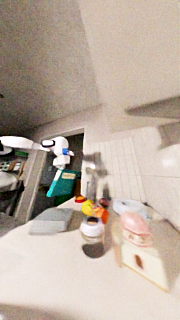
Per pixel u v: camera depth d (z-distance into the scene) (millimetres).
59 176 446
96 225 202
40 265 162
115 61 81
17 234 244
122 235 189
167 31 63
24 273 149
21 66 727
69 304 114
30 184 1129
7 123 1562
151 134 360
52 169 3708
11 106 1163
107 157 773
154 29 63
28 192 1093
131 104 130
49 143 462
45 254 184
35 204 1956
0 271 151
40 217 269
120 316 104
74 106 1159
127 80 97
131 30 63
